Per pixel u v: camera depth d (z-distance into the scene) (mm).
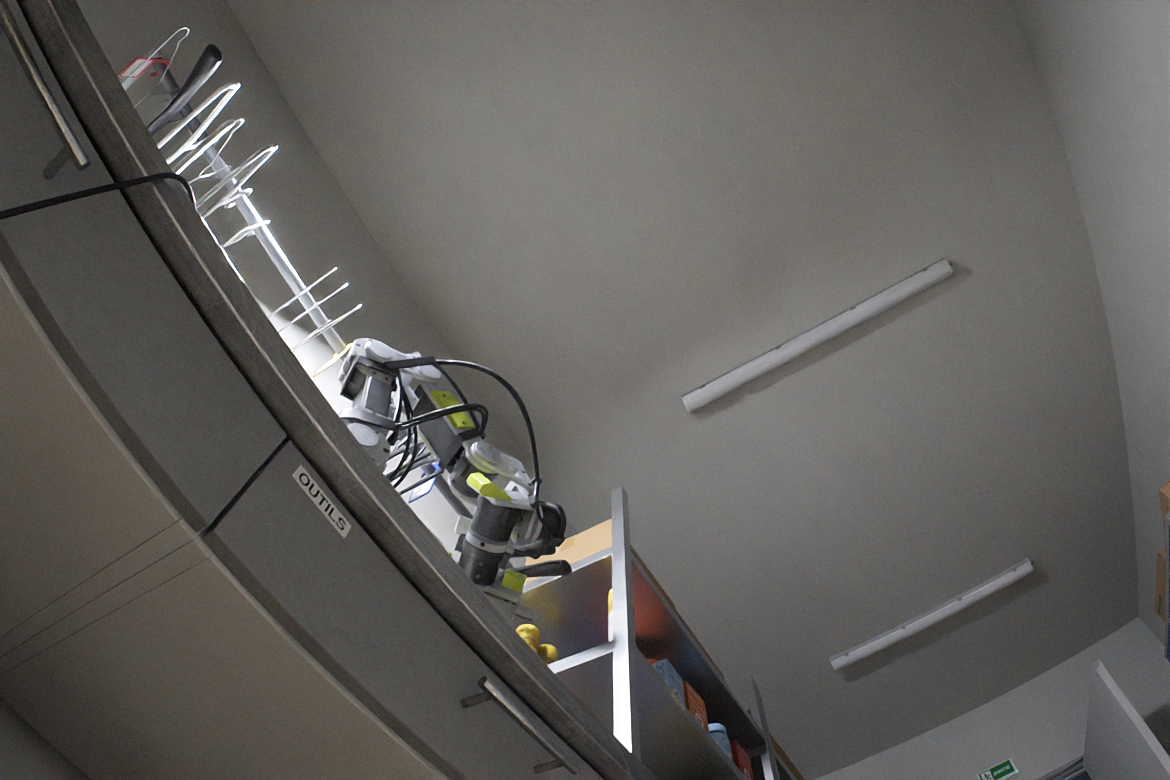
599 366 2564
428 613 608
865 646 3129
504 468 918
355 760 509
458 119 2205
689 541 2885
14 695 514
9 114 360
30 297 348
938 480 2786
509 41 2105
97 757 545
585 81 2162
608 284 2440
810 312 2484
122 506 405
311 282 1816
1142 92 1609
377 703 481
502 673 661
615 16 2076
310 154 2165
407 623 569
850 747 3532
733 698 1855
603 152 2257
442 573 615
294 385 542
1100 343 2534
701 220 2350
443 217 2338
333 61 2111
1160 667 2876
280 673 466
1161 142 1638
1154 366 2245
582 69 2146
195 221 502
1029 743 3045
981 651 3243
